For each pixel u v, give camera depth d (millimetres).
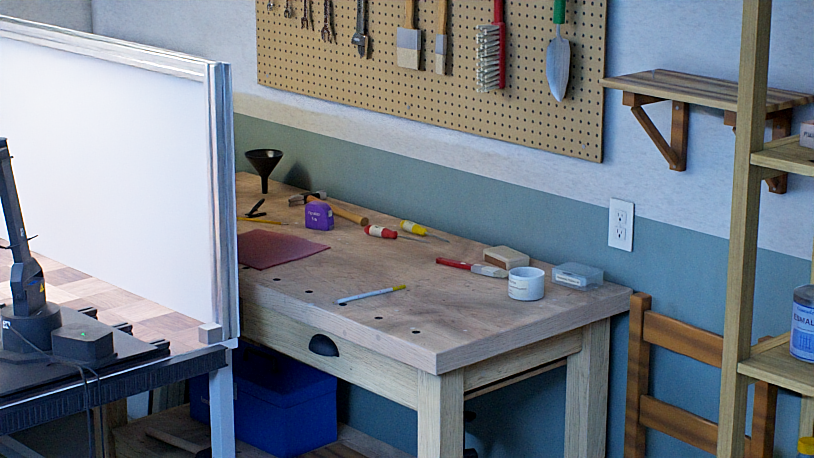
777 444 3280
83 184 3766
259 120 4471
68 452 4722
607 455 3665
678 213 3368
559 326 3339
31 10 4915
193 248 3461
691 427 3321
